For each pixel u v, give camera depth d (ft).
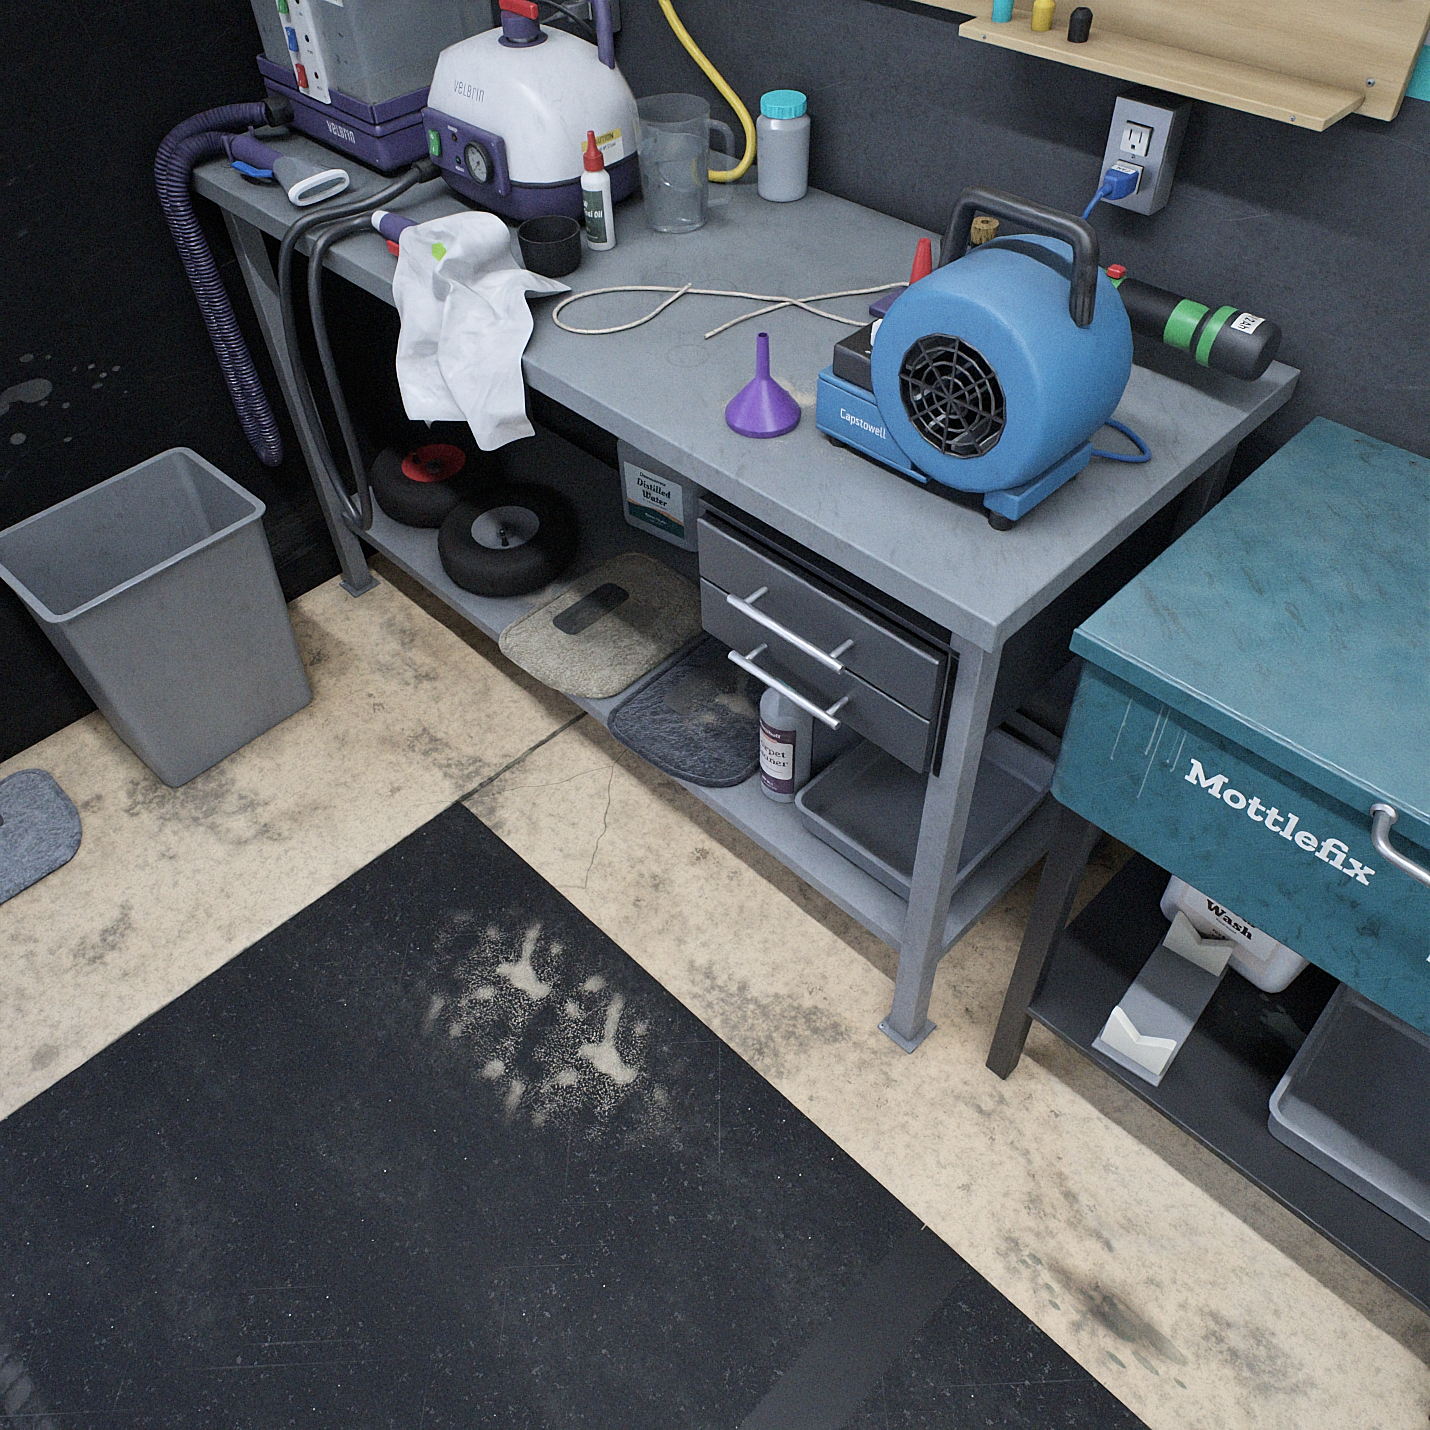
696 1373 4.809
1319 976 5.176
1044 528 3.820
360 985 6.088
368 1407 4.764
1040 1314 4.927
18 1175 5.464
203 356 6.847
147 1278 5.133
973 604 3.583
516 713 7.390
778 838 5.847
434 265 4.946
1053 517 3.857
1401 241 3.977
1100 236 4.758
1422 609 3.578
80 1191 5.403
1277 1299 4.939
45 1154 5.528
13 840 6.793
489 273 4.898
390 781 7.043
